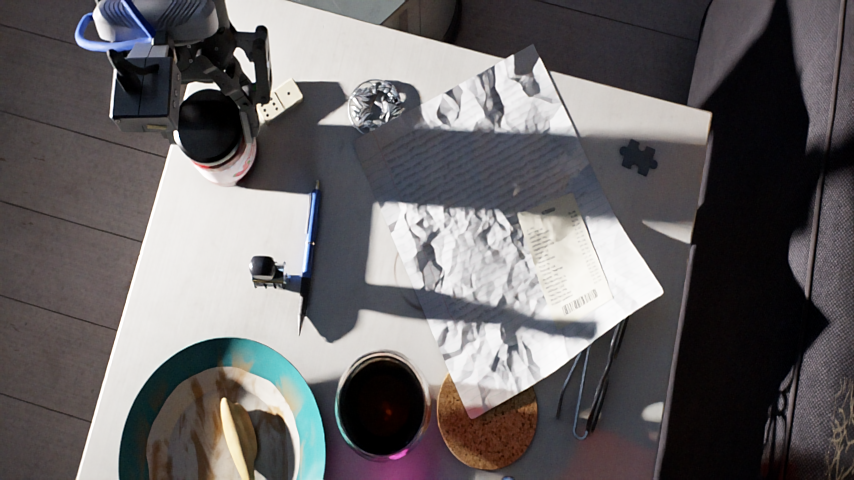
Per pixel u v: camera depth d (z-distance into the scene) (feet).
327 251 2.574
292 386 2.442
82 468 2.468
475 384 2.467
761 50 3.291
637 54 4.693
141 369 2.518
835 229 2.453
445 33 4.520
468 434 2.446
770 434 2.455
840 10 2.622
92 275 4.519
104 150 4.647
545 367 2.461
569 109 2.644
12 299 4.504
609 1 4.755
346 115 2.654
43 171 4.631
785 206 2.695
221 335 2.533
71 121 4.682
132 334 2.538
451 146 2.627
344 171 2.621
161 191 2.619
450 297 2.536
